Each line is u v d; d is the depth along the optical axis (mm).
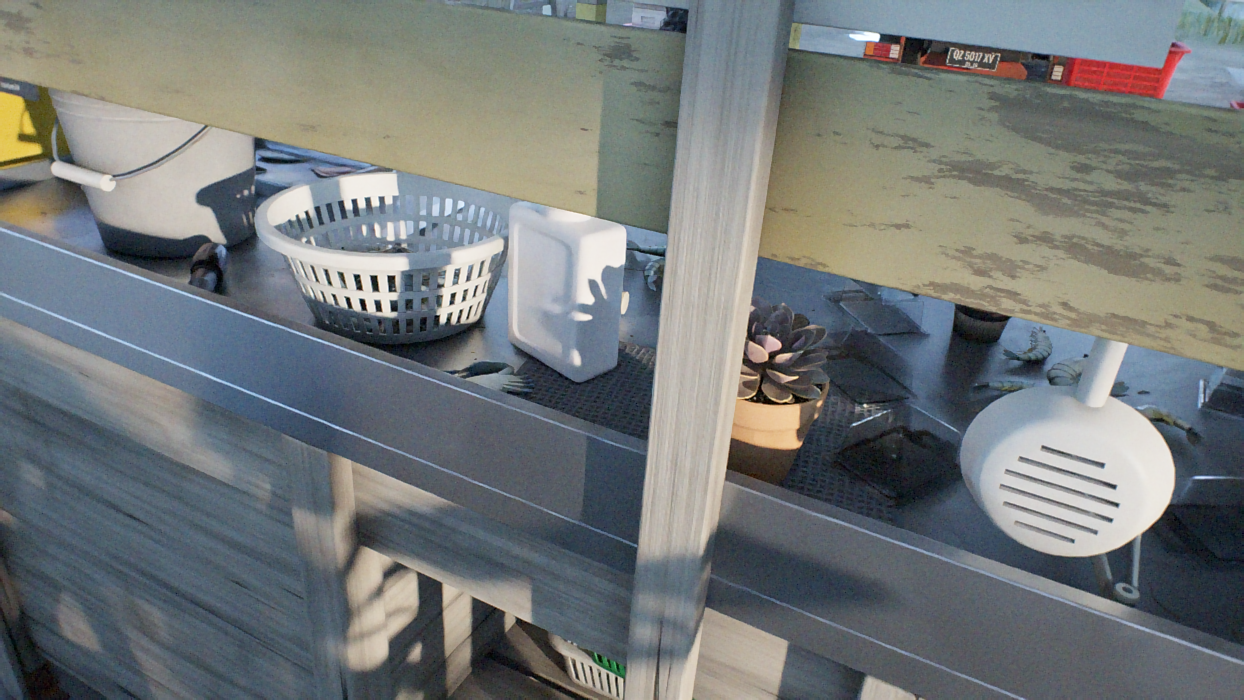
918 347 1002
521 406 670
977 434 569
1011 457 545
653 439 579
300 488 844
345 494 843
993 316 1003
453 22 563
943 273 478
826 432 821
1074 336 1058
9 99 1317
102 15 719
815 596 601
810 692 675
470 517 785
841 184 485
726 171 482
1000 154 441
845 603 592
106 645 1307
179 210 1061
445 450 724
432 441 727
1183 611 637
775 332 715
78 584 1269
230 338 804
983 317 1003
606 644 765
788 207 505
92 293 885
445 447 722
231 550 1024
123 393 986
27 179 1296
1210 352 431
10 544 1331
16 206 1216
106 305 881
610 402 844
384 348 916
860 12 445
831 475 758
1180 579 669
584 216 830
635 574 636
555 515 692
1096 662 522
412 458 748
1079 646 523
